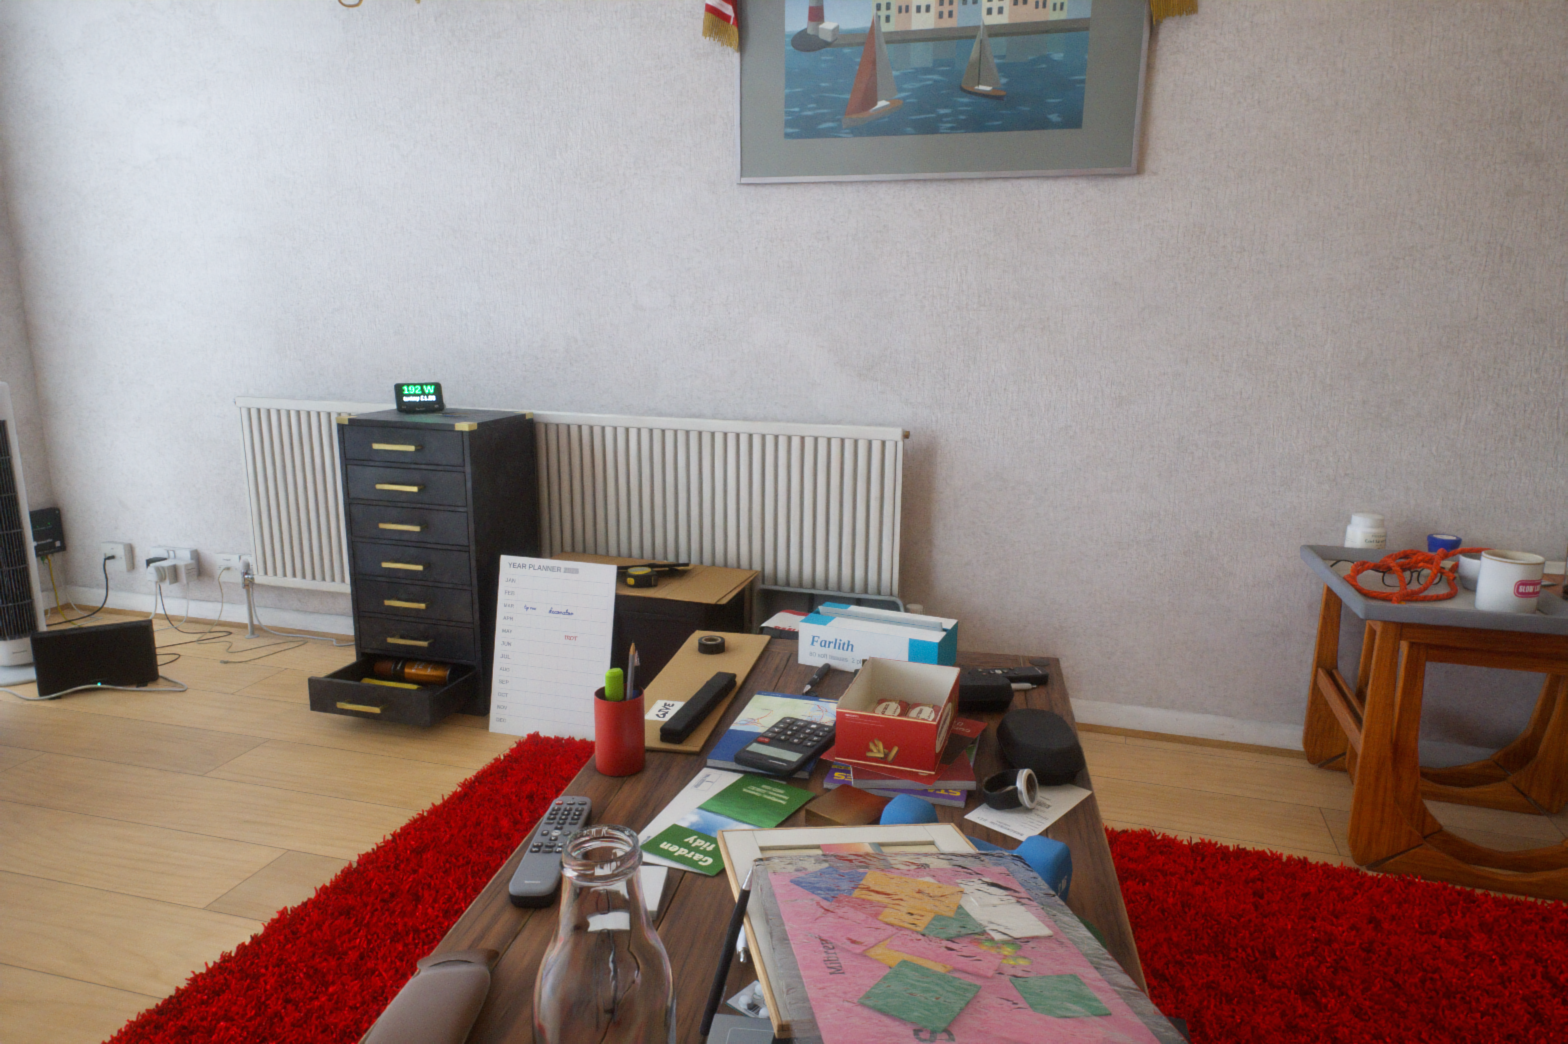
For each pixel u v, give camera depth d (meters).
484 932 0.957
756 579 2.571
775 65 2.378
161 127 2.906
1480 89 2.026
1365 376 2.178
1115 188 2.240
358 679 2.571
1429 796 2.162
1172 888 1.776
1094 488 2.379
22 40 2.977
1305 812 2.103
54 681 2.624
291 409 2.869
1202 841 1.922
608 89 2.519
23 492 2.710
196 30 2.812
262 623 3.149
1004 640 2.513
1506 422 2.124
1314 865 1.851
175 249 2.978
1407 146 2.077
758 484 2.518
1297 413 2.228
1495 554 1.764
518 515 2.602
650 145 2.517
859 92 2.337
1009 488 2.435
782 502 2.510
